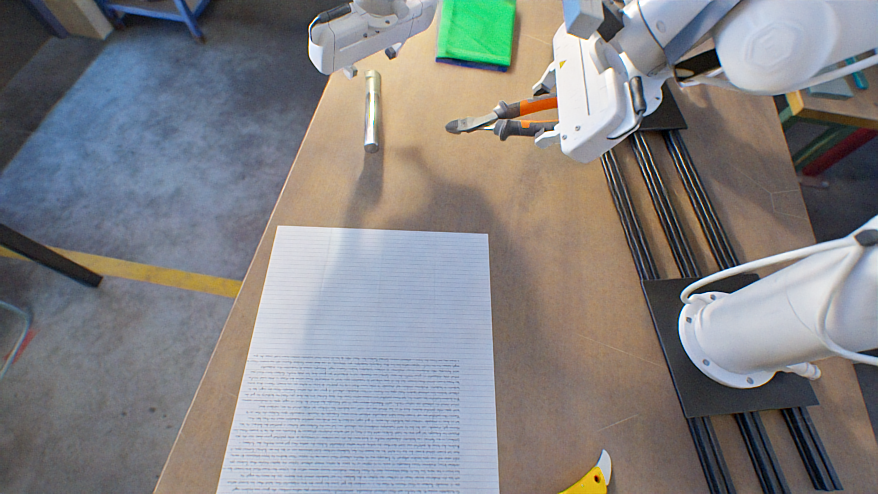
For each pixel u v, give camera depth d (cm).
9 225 140.6
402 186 64.3
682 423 50.5
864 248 32.3
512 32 80.9
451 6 83.9
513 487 46.2
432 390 50.5
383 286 56.4
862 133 148.9
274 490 44.7
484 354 52.9
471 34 79.8
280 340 52.2
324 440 47.2
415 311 55.0
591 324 55.7
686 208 65.6
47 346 123.2
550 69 52.0
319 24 49.9
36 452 110.6
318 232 59.6
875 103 112.6
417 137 69.0
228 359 50.7
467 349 53.1
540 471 47.1
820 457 48.0
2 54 177.1
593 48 43.0
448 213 62.5
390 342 52.9
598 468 46.8
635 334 55.4
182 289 133.8
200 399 48.5
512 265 59.0
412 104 72.5
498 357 52.8
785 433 50.6
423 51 79.1
